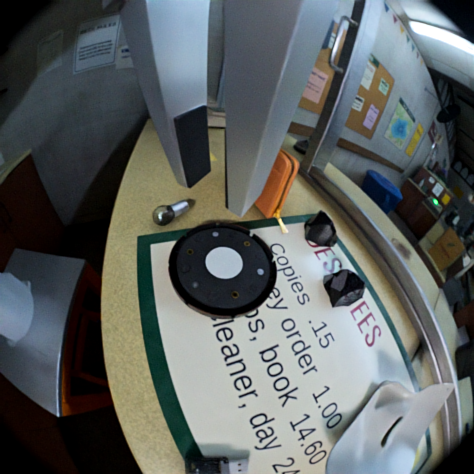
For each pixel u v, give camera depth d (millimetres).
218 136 431
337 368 109
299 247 199
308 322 138
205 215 207
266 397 91
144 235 170
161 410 72
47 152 583
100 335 738
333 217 261
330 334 132
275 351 118
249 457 54
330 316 145
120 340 99
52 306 216
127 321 111
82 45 238
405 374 94
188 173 63
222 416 78
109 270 135
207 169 73
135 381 82
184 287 127
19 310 141
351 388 94
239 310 130
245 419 78
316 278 173
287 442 63
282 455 54
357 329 137
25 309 160
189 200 221
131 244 159
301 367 110
